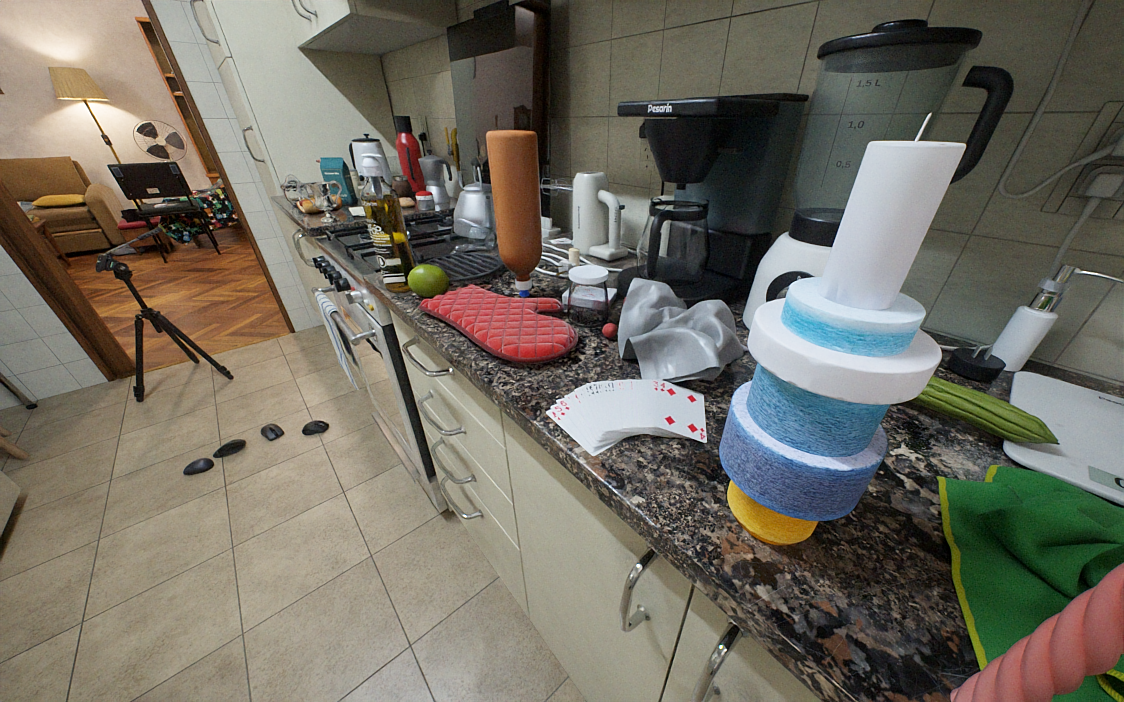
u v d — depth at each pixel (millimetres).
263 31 1514
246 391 1968
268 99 1596
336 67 1697
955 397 402
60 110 4035
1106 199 457
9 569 1185
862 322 199
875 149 184
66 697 922
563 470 494
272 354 2280
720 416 439
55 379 1914
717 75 735
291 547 1248
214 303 2916
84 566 1193
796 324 226
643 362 496
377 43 1500
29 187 3909
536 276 835
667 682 482
